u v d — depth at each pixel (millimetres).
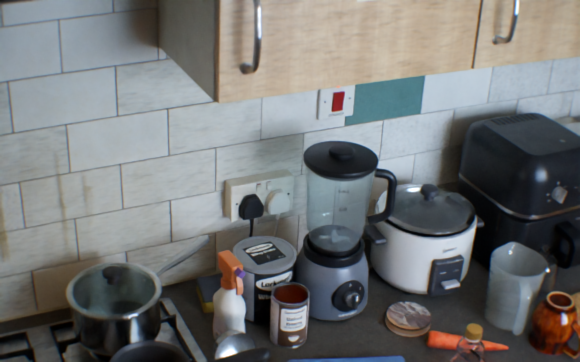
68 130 1479
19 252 1546
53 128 1464
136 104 1521
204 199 1691
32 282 1590
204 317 1653
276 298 1594
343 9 1275
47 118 1449
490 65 1473
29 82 1401
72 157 1508
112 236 1629
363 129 1799
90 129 1499
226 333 1485
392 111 1814
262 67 1257
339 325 1653
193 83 1556
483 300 1750
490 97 1934
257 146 1691
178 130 1588
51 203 1531
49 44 1387
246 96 1268
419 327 1626
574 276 1846
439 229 1656
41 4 1346
